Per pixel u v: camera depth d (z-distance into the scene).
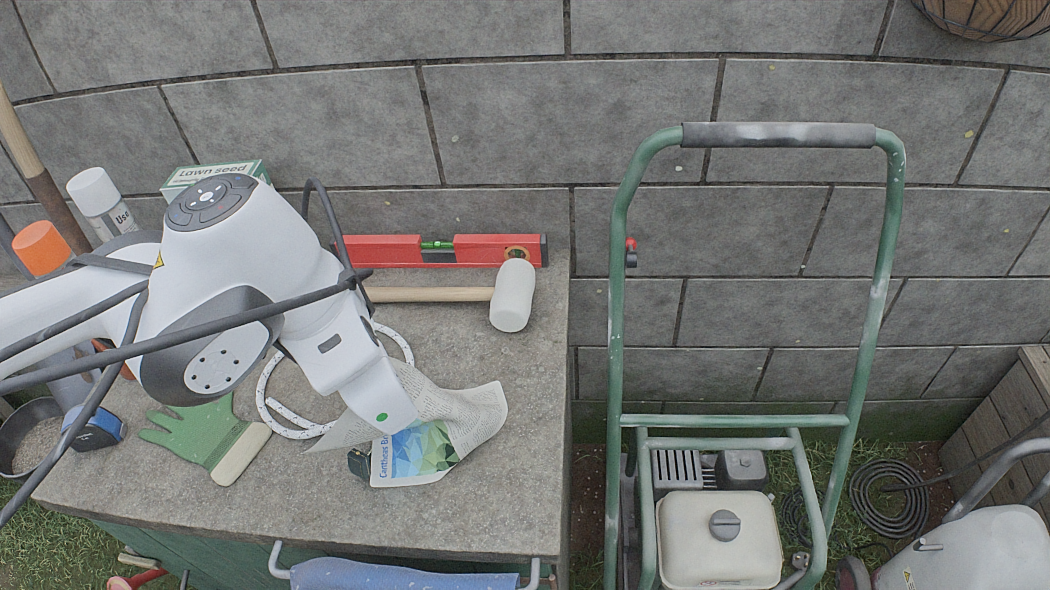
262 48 0.784
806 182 0.914
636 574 1.292
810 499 0.941
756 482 1.096
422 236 1.036
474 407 0.725
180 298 0.369
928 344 1.195
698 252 1.033
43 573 1.285
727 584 0.974
